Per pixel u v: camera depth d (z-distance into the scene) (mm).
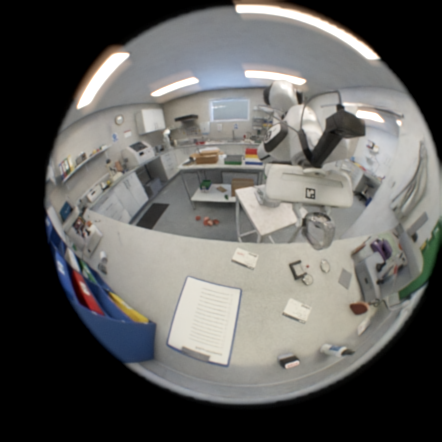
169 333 150
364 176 2136
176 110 2265
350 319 144
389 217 530
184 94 1871
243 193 802
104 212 849
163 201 2064
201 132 2725
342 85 638
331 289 280
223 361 103
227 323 222
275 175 192
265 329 208
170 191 2370
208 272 362
